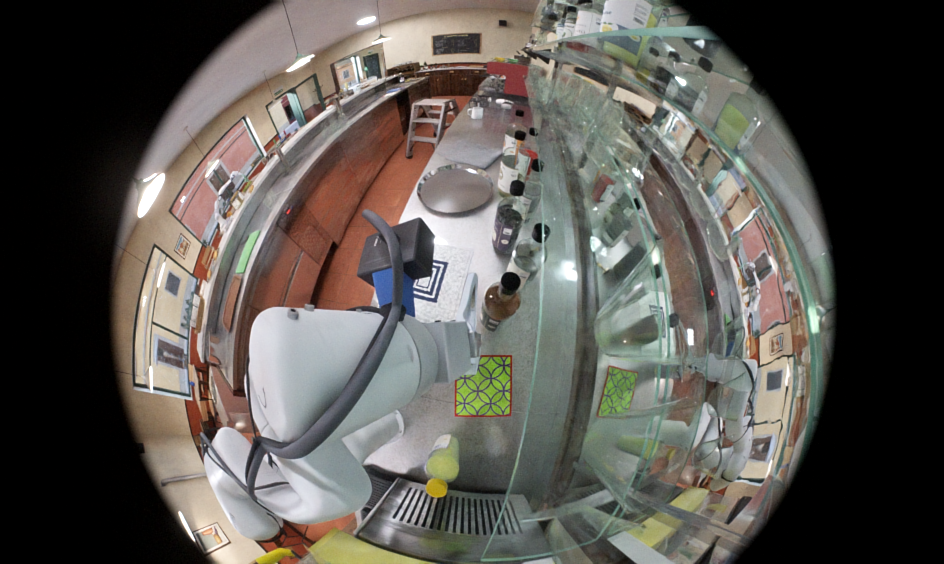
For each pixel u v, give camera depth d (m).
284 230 0.940
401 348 0.128
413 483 0.446
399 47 1.248
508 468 0.503
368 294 1.595
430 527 0.247
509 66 0.792
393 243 0.122
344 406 0.062
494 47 1.478
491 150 0.848
